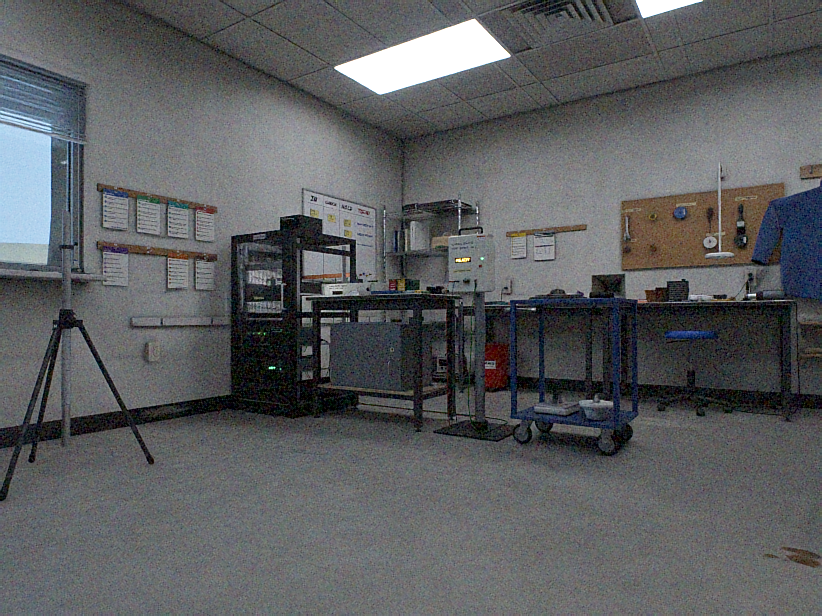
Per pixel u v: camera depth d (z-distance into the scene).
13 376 2.774
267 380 3.611
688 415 3.564
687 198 4.242
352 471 2.295
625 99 4.525
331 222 4.811
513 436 2.805
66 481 2.168
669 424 3.269
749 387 4.020
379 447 2.716
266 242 3.625
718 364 4.133
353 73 4.190
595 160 4.658
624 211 4.503
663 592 1.281
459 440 2.864
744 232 4.007
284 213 4.354
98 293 3.131
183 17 3.417
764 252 3.819
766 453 2.572
